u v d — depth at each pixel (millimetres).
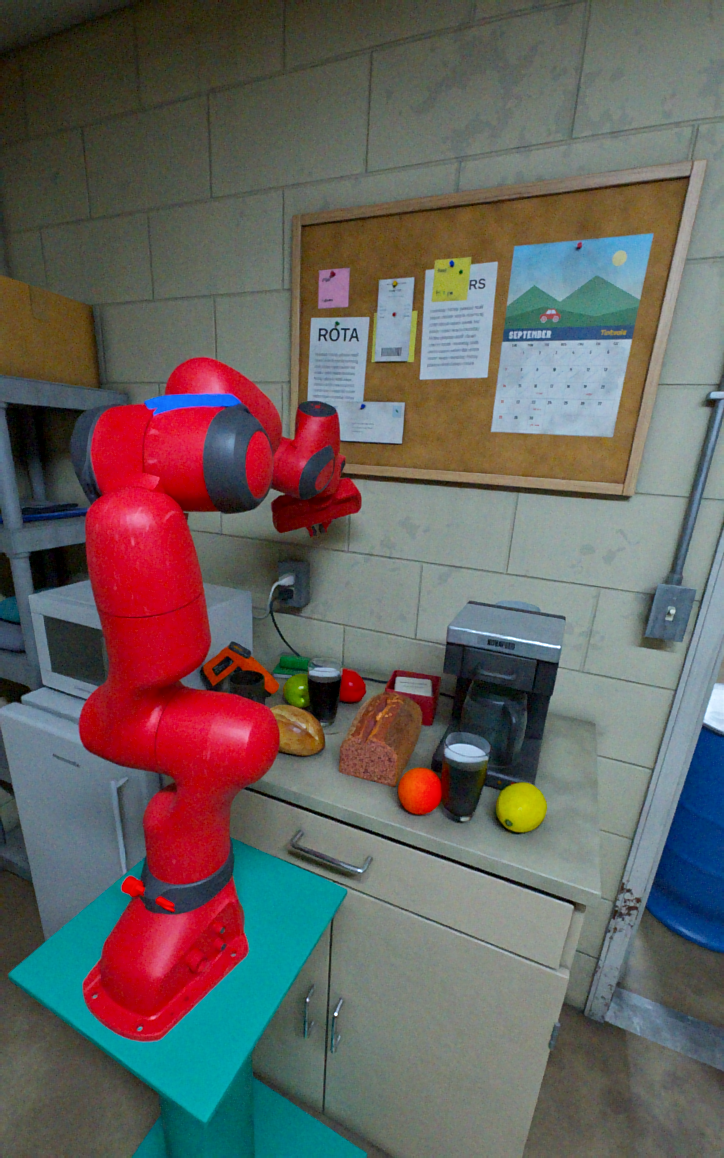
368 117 1022
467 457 1115
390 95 996
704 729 1537
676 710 1090
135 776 1063
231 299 1249
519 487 1104
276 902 785
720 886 1552
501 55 911
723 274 874
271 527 1387
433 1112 1006
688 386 936
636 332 932
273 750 599
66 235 1391
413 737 1003
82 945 701
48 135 1327
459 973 875
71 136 1301
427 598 1263
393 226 1045
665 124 850
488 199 960
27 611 1294
